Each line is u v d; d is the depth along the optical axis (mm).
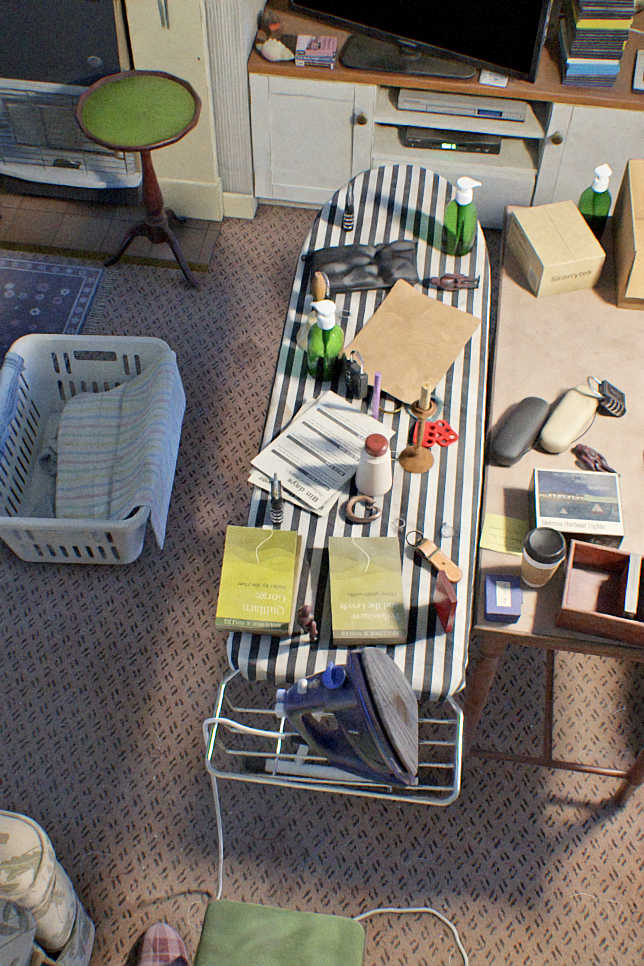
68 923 1907
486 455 1915
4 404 2597
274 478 1688
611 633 1682
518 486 1871
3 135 3172
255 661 1608
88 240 3288
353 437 1845
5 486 2591
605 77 2861
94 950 2099
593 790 2296
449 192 2242
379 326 2011
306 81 2956
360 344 1984
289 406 1899
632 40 3016
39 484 2750
